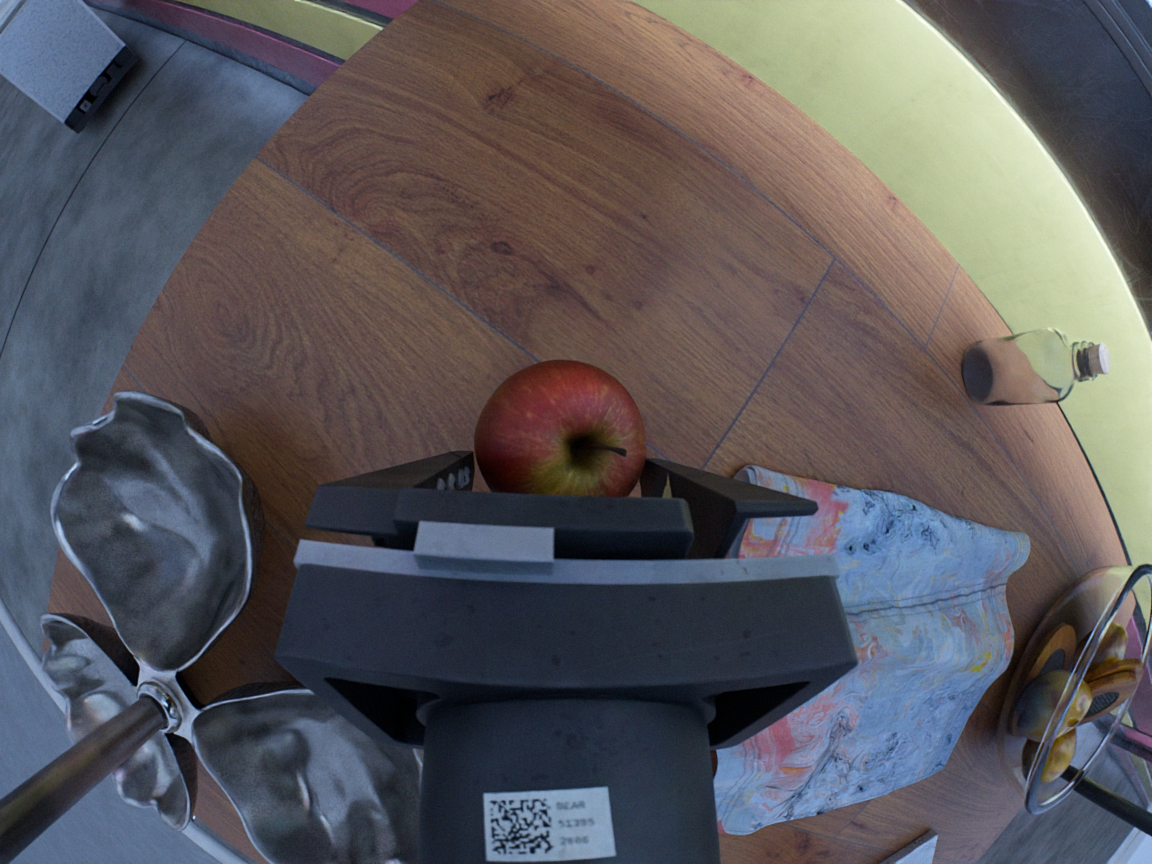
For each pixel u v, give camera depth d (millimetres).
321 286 214
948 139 254
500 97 221
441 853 57
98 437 154
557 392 163
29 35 359
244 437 210
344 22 562
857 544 220
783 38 278
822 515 214
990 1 135
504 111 221
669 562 87
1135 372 238
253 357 211
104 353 924
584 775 63
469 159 220
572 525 86
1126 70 86
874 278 237
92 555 156
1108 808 137
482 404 220
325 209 214
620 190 226
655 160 227
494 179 221
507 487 166
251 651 208
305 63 781
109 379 927
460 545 81
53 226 892
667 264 227
